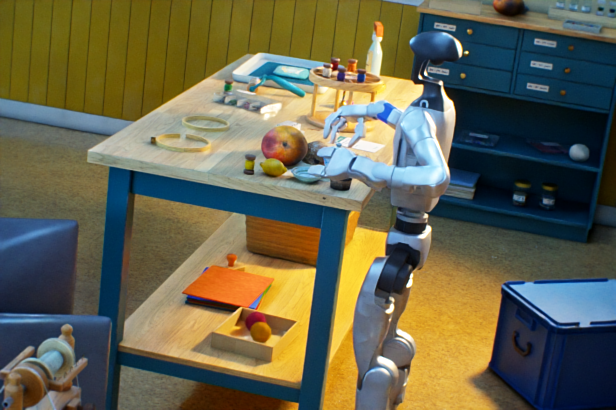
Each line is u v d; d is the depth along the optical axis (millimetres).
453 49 3529
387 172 3380
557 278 5811
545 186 6416
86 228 5690
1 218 3514
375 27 5096
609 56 6063
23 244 3484
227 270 4583
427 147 3411
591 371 4503
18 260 3468
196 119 4224
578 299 4654
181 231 5804
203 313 4275
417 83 3593
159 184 3798
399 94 4949
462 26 6177
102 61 7046
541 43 6116
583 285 4801
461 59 6219
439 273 5690
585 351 4465
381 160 4022
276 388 3885
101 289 3906
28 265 3483
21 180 6216
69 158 6653
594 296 4703
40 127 7141
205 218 6013
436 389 4558
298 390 3871
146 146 3855
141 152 3789
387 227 6210
